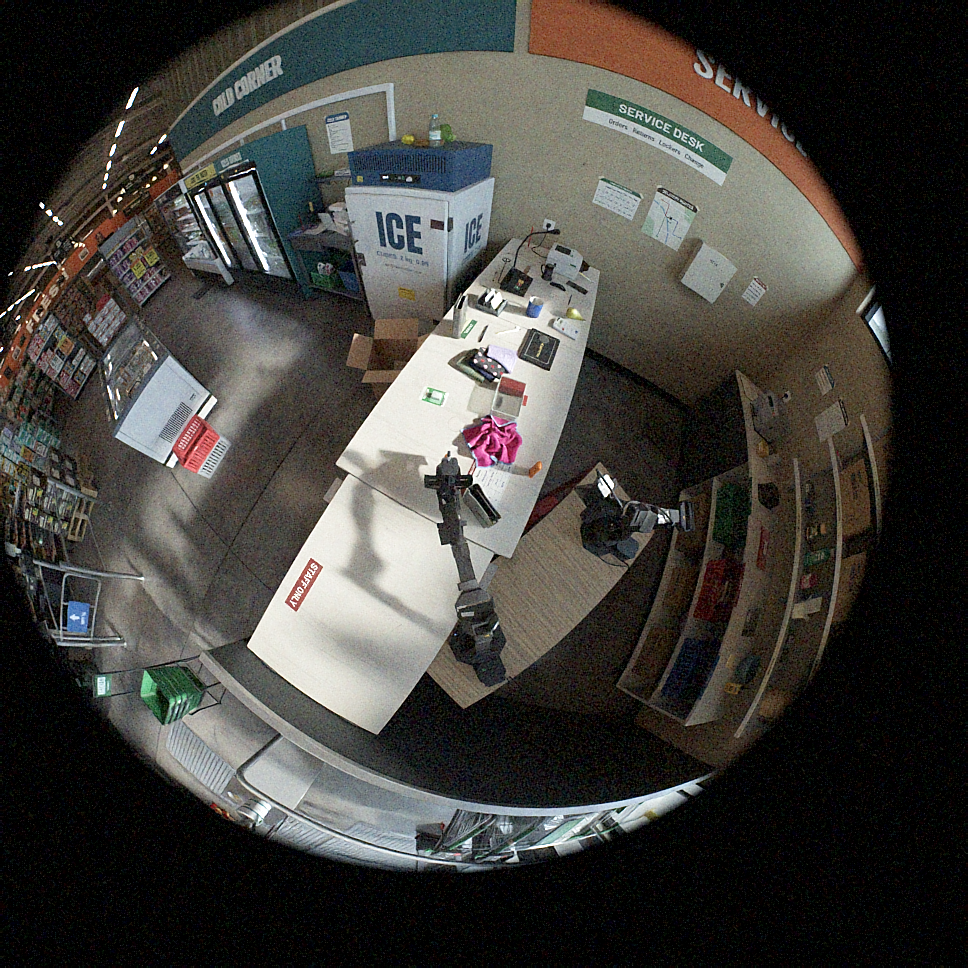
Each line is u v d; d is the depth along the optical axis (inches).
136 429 51.75
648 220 44.40
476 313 53.45
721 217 29.28
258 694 17.22
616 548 35.81
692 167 24.86
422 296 73.38
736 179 18.24
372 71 31.54
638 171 35.21
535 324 52.41
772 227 18.82
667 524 22.94
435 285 67.65
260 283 113.28
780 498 31.77
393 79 34.10
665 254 48.70
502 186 58.16
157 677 20.08
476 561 33.08
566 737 27.30
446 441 40.84
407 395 44.43
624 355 84.71
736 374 51.98
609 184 42.73
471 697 27.11
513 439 40.52
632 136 28.14
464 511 36.19
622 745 20.66
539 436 41.20
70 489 37.56
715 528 45.40
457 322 46.09
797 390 32.08
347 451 40.01
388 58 26.53
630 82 15.22
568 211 55.63
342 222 70.15
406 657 26.83
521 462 39.33
